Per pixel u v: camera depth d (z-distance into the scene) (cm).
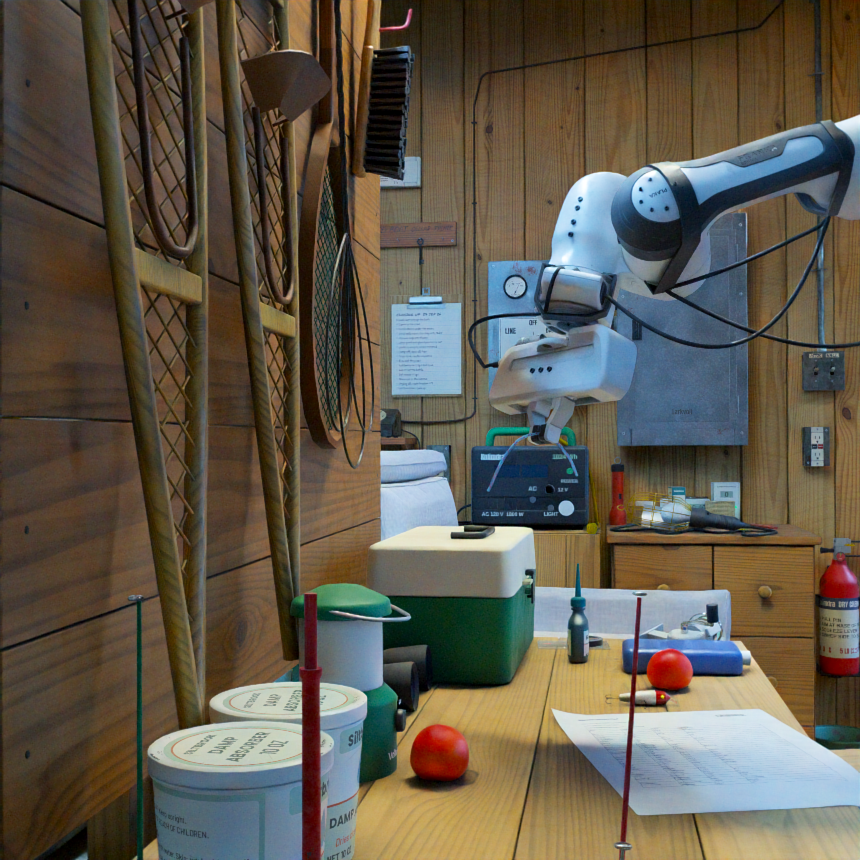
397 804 98.4
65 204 76.4
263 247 108.1
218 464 107.1
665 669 141.2
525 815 95.4
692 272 122.2
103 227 83.0
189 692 81.2
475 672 146.2
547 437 121.0
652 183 115.0
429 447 341.6
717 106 334.6
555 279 118.9
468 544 150.3
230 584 110.4
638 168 337.9
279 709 82.9
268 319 109.2
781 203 331.7
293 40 134.1
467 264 345.3
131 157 87.3
